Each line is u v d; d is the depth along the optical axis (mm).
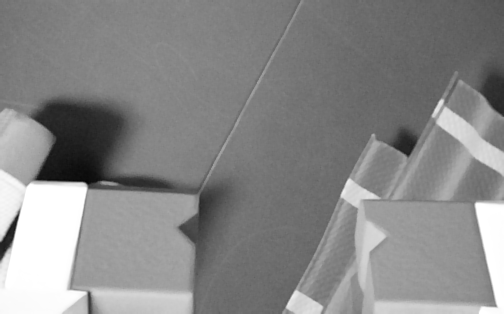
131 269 118
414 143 1726
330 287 1577
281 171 1610
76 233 122
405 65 1690
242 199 1584
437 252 122
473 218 126
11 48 1373
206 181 1549
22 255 119
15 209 1246
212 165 1551
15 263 118
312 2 1585
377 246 122
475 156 1636
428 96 1724
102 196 126
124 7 1440
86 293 115
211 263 1577
